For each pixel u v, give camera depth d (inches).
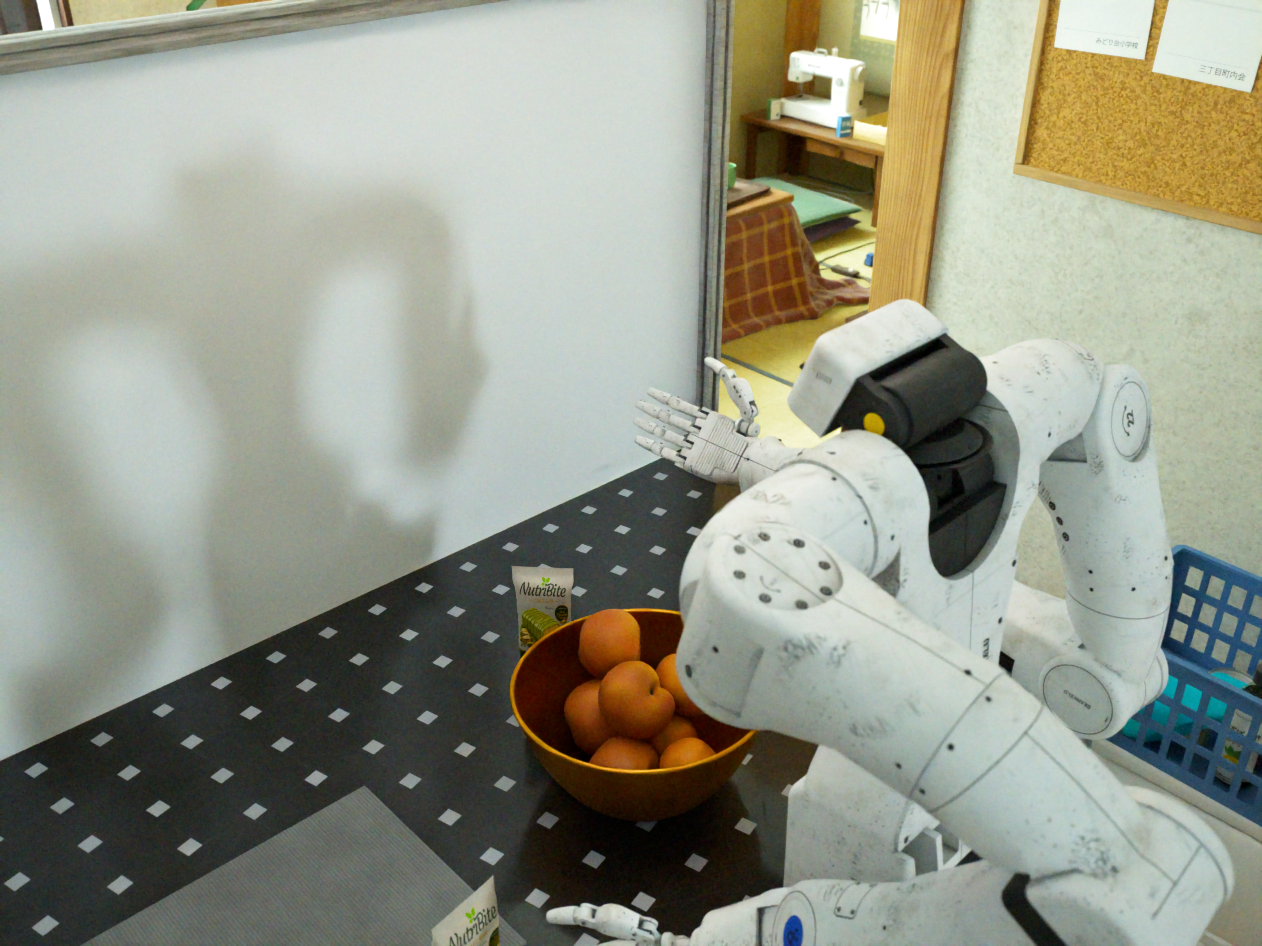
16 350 53.36
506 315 71.45
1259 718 67.06
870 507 33.55
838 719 28.57
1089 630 44.46
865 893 35.23
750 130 224.98
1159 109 73.08
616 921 39.94
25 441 55.11
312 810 57.38
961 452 36.27
